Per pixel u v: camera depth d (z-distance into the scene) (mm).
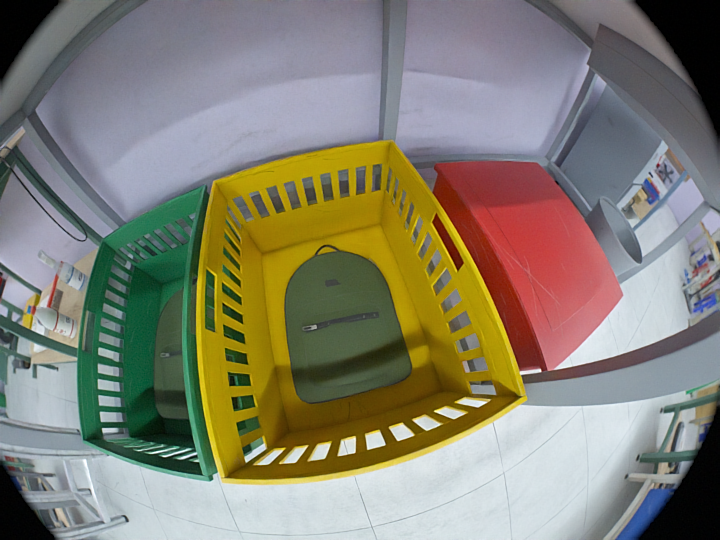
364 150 460
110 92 199
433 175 822
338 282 606
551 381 176
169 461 199
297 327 553
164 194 547
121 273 707
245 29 248
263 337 521
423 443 211
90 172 325
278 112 471
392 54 326
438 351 484
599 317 253
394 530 306
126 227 400
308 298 590
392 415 417
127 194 470
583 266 307
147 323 535
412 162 645
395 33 278
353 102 496
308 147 598
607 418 316
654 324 404
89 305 309
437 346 485
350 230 722
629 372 69
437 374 509
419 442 218
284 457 264
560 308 274
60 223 355
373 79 441
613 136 360
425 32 317
